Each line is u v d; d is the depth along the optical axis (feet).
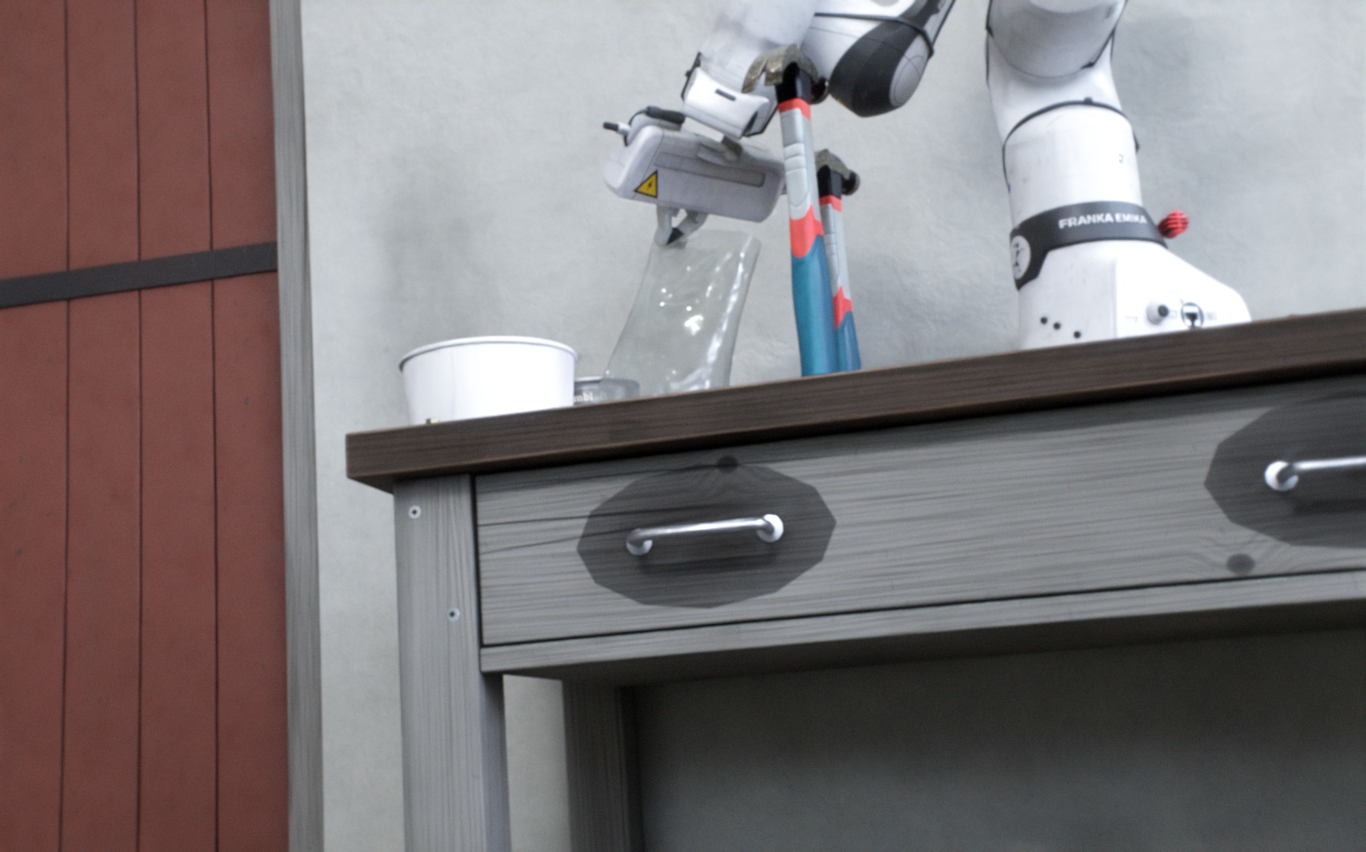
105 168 7.121
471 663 4.220
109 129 7.155
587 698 5.769
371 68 6.781
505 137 6.577
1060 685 5.664
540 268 6.428
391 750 6.170
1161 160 5.950
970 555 3.996
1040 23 4.329
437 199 6.592
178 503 6.721
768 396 4.079
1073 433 3.999
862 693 5.811
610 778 5.693
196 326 6.867
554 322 6.368
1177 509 3.908
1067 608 3.920
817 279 4.467
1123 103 6.024
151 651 6.614
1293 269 5.768
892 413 4.001
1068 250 4.314
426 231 6.574
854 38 4.851
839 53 4.875
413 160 6.652
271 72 7.030
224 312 6.851
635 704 5.991
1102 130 4.377
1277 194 5.833
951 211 6.091
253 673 6.495
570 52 6.586
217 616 6.600
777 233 6.231
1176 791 5.514
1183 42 6.019
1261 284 5.782
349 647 6.292
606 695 5.755
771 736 5.854
